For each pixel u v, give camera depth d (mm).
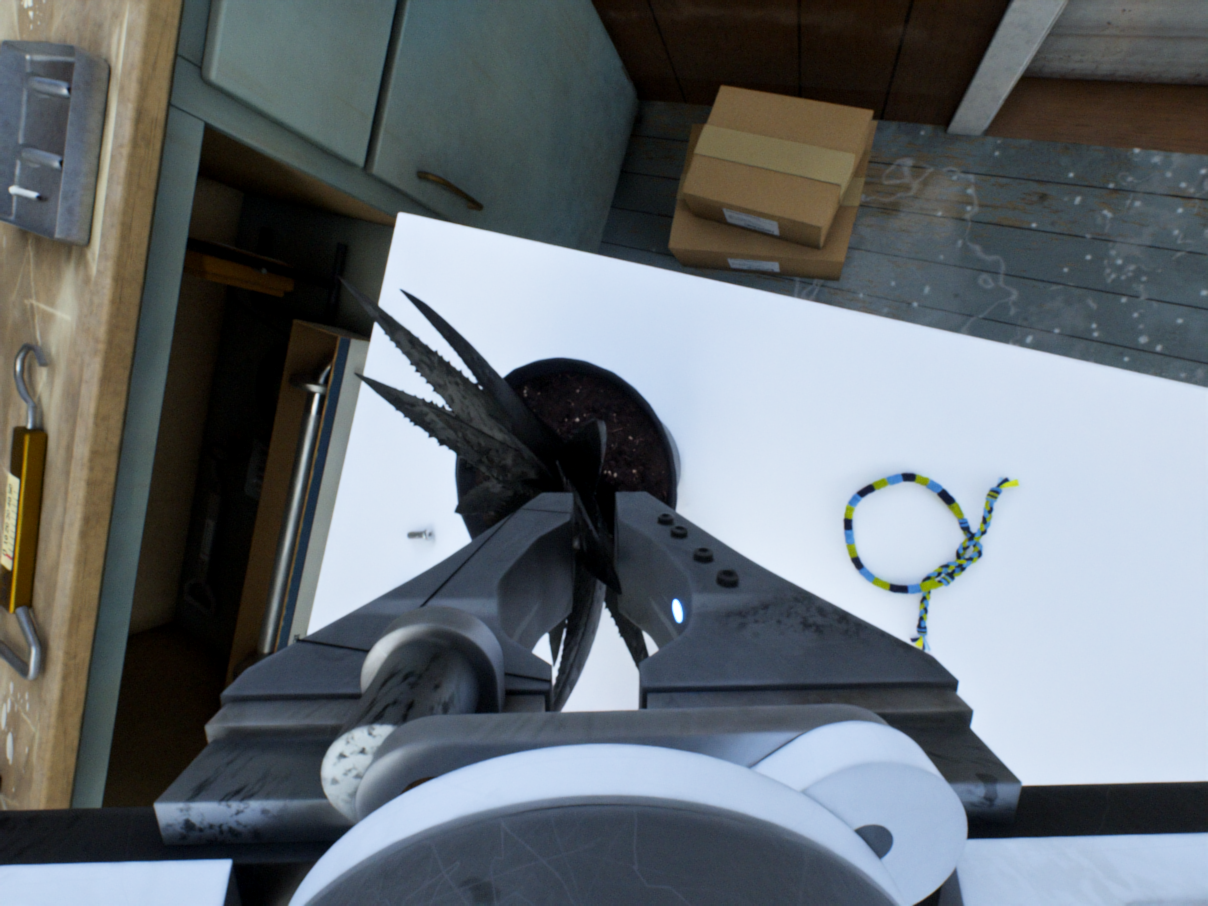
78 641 441
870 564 263
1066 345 863
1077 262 853
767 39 835
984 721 246
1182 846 51
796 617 78
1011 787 53
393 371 384
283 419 799
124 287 392
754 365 282
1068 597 232
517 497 213
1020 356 235
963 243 914
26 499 424
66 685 444
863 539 264
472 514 252
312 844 52
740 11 792
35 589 445
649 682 64
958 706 61
